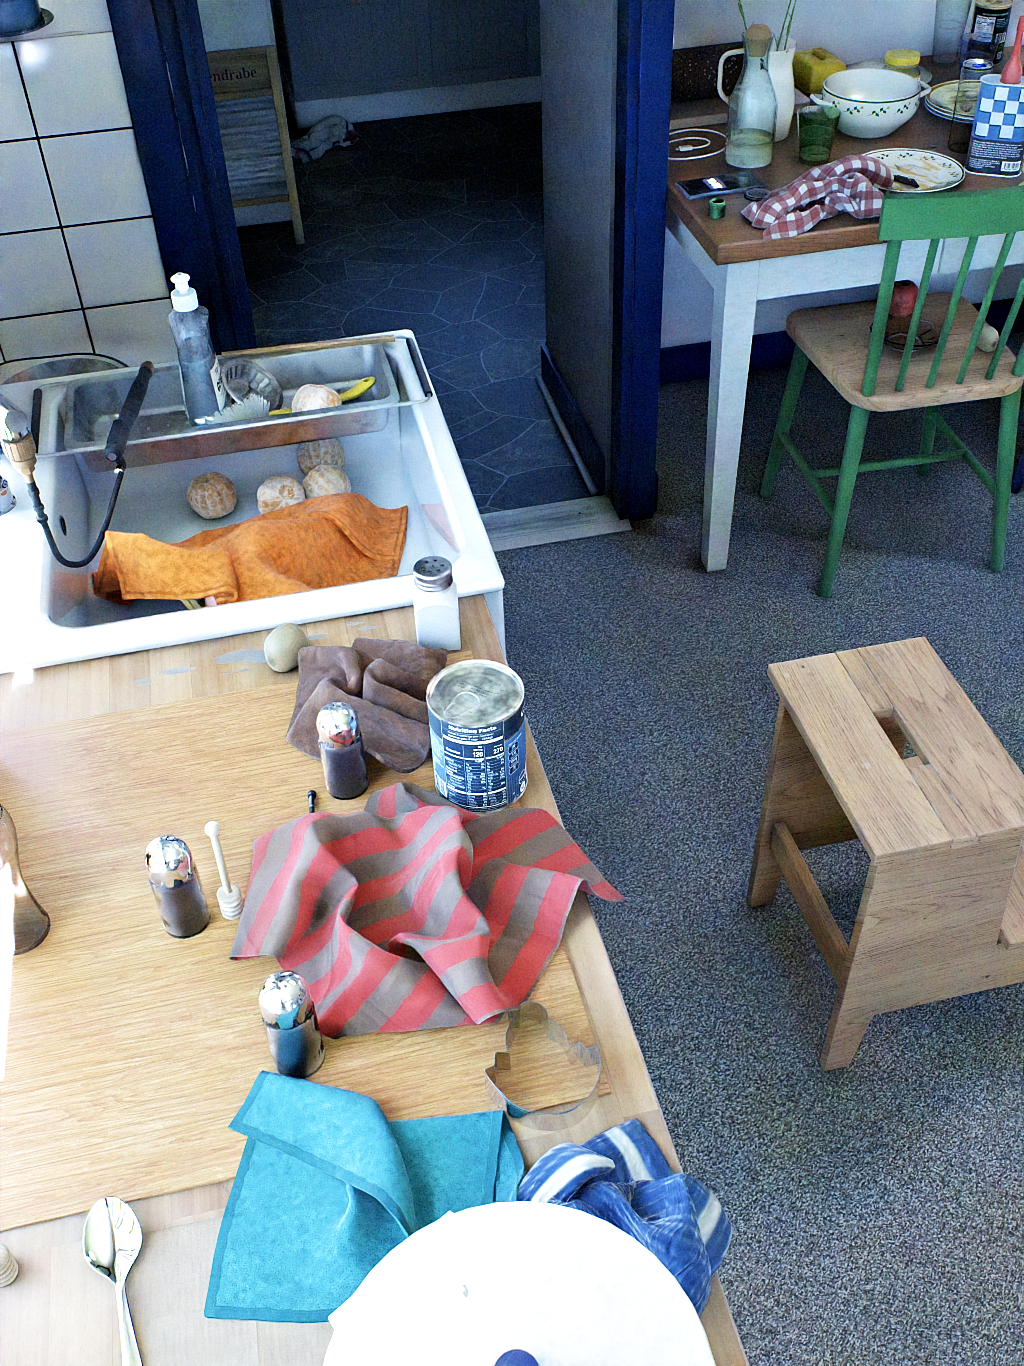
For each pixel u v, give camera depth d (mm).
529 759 1307
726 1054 2010
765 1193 1847
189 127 2287
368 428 1810
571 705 2590
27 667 1424
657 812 2377
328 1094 1023
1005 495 2739
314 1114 1016
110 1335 911
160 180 2330
